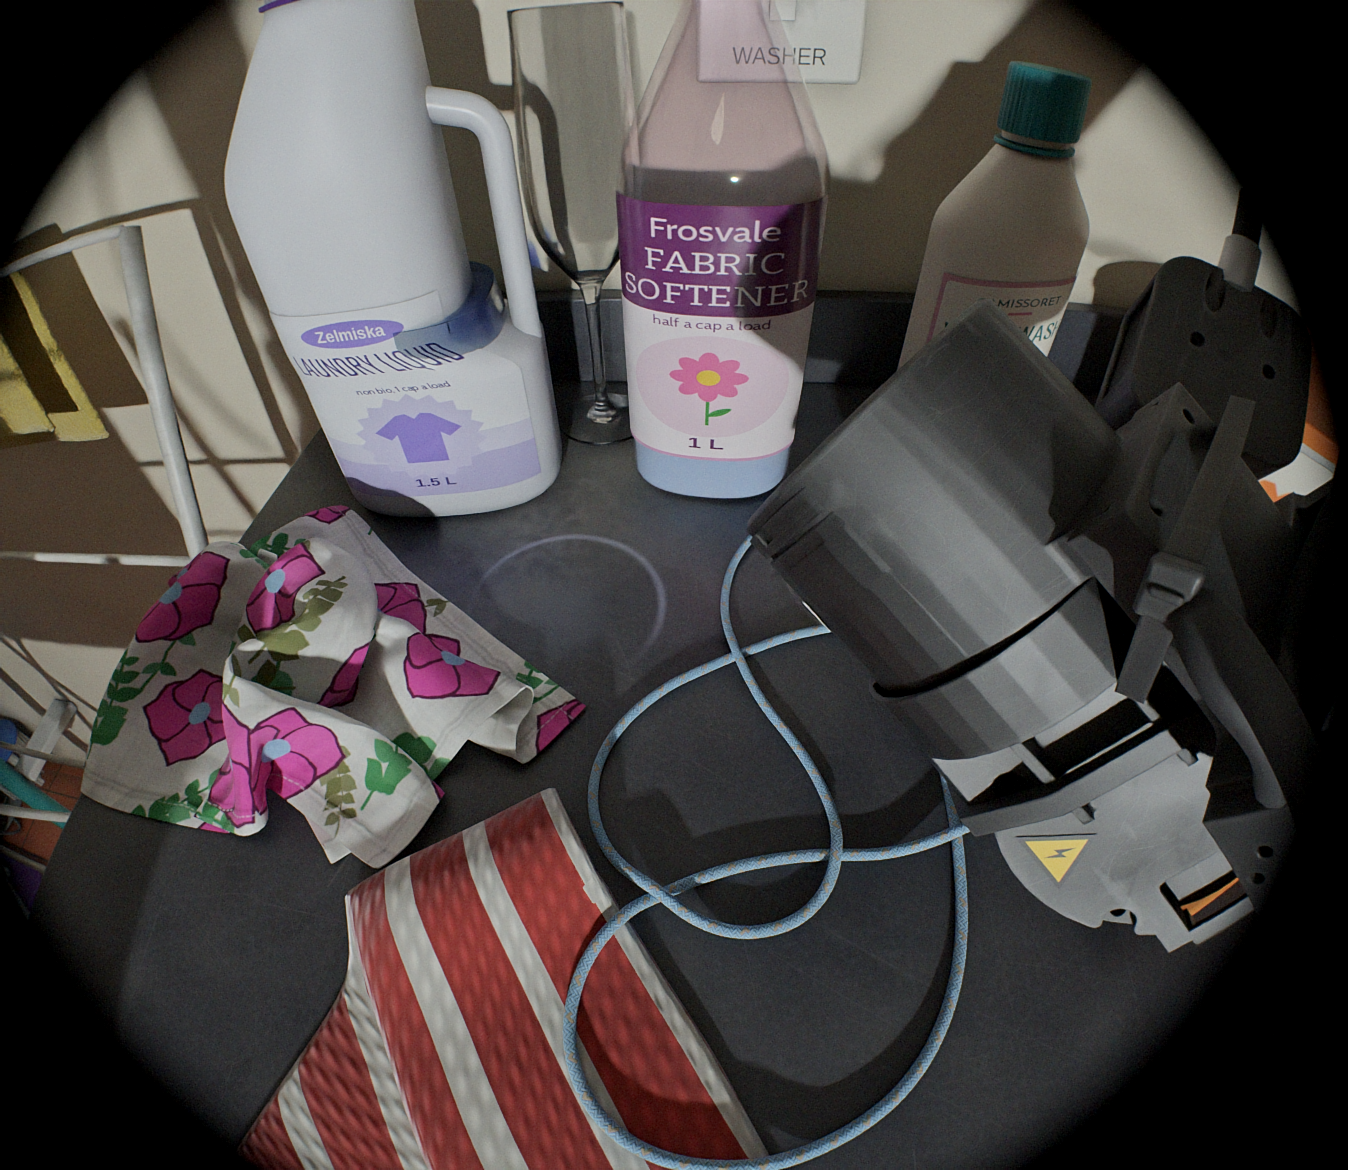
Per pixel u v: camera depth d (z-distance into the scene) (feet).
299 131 0.657
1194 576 0.196
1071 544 0.260
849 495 0.312
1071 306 1.203
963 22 0.893
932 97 0.990
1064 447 0.285
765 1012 0.578
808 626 0.908
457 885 0.610
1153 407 0.310
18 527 2.040
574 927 0.611
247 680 0.696
